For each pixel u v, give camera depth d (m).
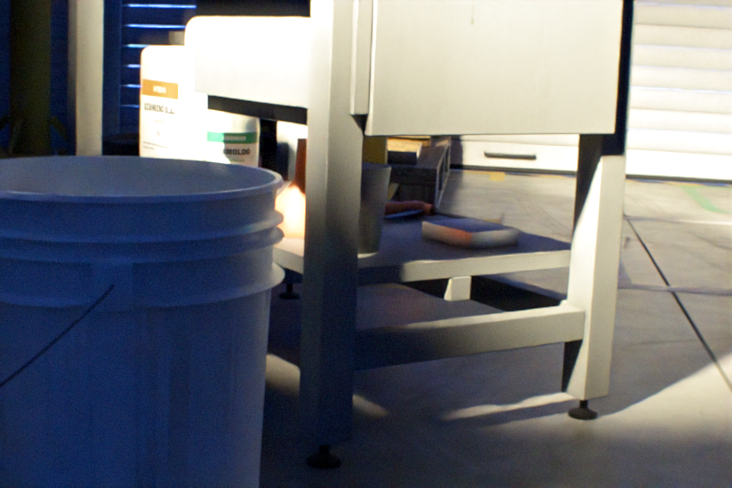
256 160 1.770
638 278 2.567
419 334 1.415
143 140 2.017
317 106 1.309
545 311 1.532
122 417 0.971
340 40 1.283
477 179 4.262
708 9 4.325
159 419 0.983
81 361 0.956
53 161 1.191
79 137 1.966
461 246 1.562
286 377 1.734
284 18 1.410
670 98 4.396
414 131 1.339
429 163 3.327
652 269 2.677
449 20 1.338
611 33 1.469
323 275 1.323
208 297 0.984
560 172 4.493
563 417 1.593
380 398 1.651
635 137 4.437
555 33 1.422
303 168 1.621
